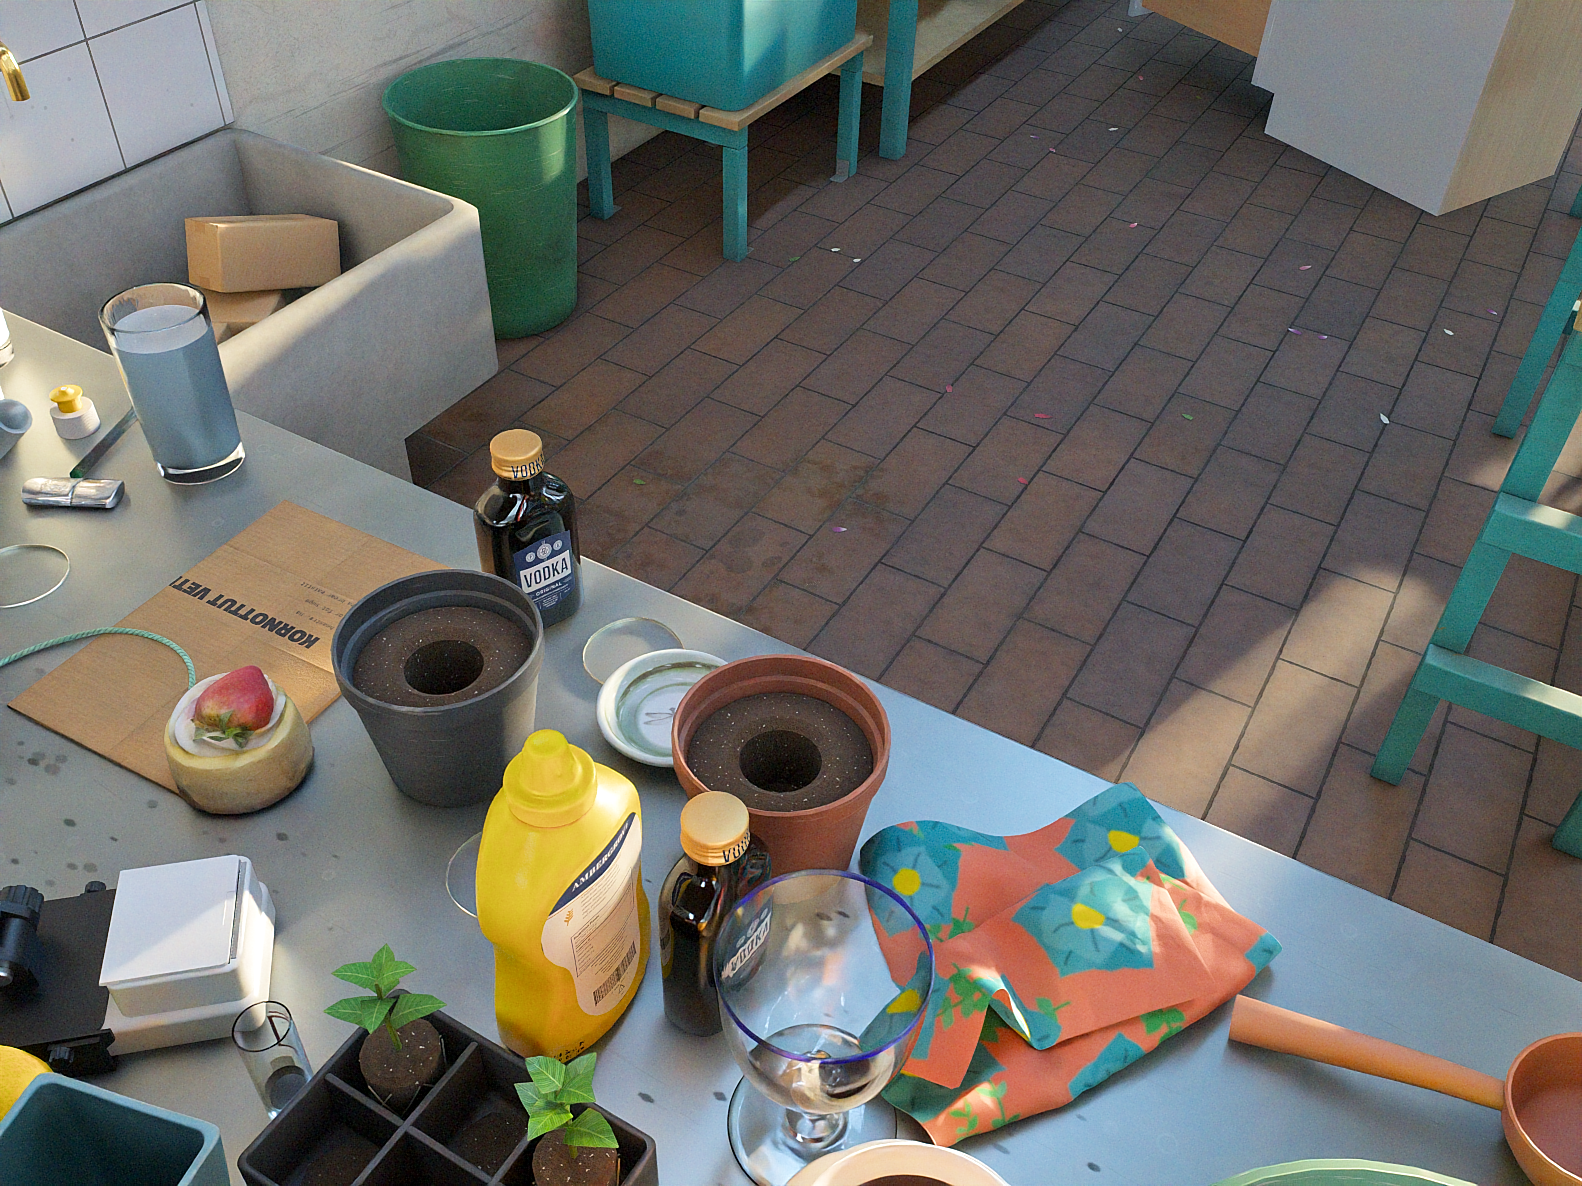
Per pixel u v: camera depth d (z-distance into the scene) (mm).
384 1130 629
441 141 2395
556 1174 595
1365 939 759
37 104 1998
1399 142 3234
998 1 3648
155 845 780
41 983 680
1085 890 737
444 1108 639
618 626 927
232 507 1008
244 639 901
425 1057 634
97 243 2127
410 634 802
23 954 661
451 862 777
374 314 1991
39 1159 586
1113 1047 687
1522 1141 636
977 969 676
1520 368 2462
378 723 752
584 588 954
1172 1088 689
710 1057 694
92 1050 663
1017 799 826
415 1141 615
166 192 2202
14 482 1022
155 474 1034
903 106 3271
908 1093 673
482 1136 654
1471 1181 659
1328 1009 726
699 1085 682
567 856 601
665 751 833
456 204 2111
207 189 2268
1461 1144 672
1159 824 787
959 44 3454
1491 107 3081
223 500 1014
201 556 967
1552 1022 724
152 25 2112
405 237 2200
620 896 660
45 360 1144
